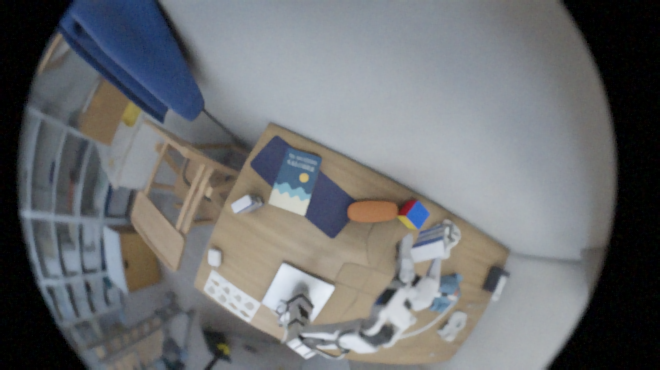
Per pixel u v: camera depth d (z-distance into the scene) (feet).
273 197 1.568
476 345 0.986
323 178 1.669
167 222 1.621
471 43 0.253
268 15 0.487
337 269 1.521
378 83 0.647
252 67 0.921
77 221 1.461
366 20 0.387
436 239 0.695
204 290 1.454
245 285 1.485
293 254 1.553
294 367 3.213
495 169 0.611
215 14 0.508
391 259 1.518
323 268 1.525
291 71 0.832
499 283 1.135
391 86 0.623
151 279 3.370
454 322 1.241
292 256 1.549
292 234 1.589
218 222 1.608
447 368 1.065
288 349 3.400
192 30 0.647
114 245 2.330
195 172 2.447
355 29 0.441
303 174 1.604
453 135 0.652
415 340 1.280
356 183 1.671
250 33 0.620
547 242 0.543
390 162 1.340
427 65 0.431
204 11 0.485
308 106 1.137
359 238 1.575
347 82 0.738
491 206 0.932
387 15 0.336
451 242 1.351
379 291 1.455
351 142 1.368
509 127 0.371
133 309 3.215
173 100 0.923
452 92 0.460
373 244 1.552
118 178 1.432
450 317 1.298
